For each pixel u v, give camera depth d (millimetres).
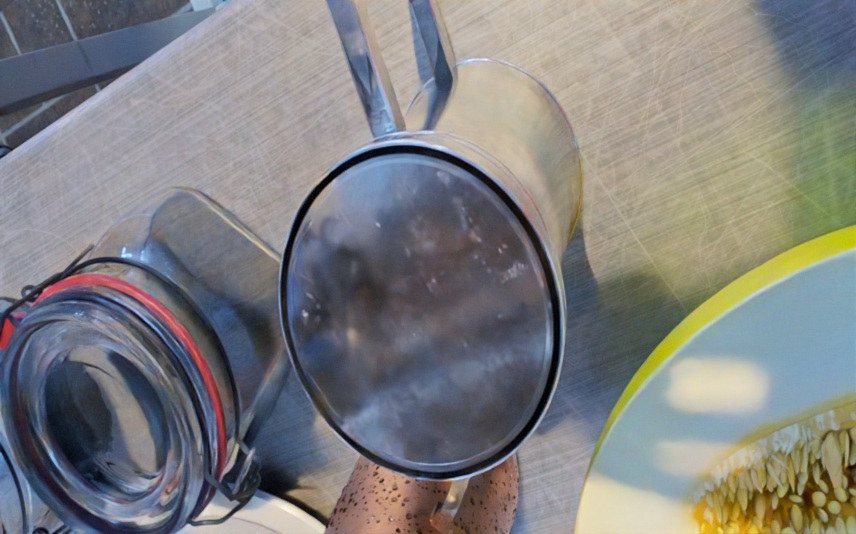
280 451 397
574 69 299
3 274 406
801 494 269
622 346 331
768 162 292
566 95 303
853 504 257
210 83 340
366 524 277
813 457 254
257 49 330
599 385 339
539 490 365
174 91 346
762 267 251
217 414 291
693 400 252
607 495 272
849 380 237
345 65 322
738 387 247
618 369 335
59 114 1437
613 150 305
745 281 249
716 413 252
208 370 287
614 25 290
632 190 308
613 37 292
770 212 297
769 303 236
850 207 290
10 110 774
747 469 257
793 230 297
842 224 292
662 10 284
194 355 284
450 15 304
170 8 1312
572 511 364
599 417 345
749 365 243
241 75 335
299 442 392
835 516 263
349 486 313
